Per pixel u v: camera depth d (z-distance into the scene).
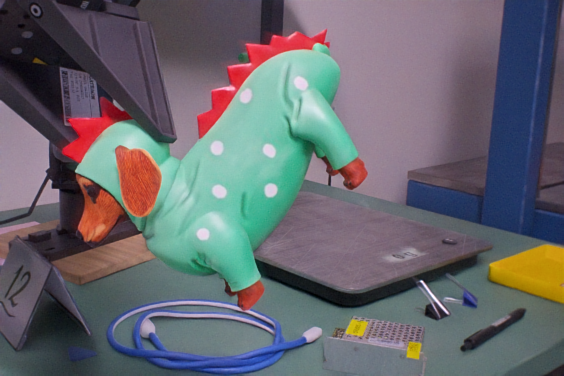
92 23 0.393
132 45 0.406
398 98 1.845
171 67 1.396
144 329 0.733
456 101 2.006
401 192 1.923
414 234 0.998
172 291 0.861
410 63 1.850
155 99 0.398
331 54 1.664
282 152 0.393
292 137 0.395
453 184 1.696
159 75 0.407
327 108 0.390
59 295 0.765
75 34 0.374
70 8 0.393
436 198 1.734
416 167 1.945
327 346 0.680
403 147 1.894
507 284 0.902
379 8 1.739
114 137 0.386
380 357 0.666
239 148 0.391
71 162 0.907
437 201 1.733
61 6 0.391
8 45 0.413
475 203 1.660
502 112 1.533
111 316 0.788
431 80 1.918
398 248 0.938
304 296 0.857
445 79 1.956
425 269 0.872
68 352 0.703
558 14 1.475
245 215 0.392
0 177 1.219
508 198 1.545
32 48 0.425
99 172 0.383
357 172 0.390
